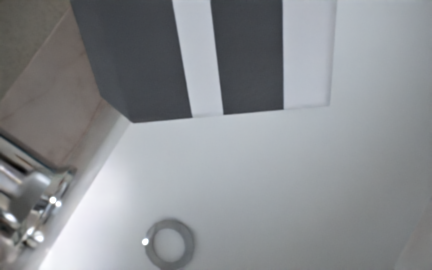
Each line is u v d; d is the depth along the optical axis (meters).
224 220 0.394
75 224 0.368
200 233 0.387
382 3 0.432
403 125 0.428
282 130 0.414
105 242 0.370
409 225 0.415
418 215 0.417
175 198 0.388
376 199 0.418
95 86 0.569
